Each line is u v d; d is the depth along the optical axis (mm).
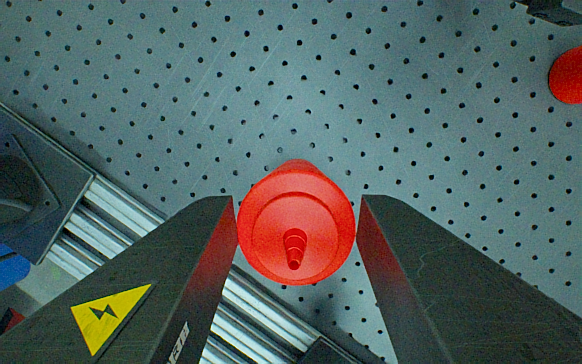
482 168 252
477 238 261
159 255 67
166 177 266
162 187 268
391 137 251
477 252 66
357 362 261
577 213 254
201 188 266
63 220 249
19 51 255
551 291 265
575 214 254
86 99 259
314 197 97
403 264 62
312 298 278
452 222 262
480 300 52
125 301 54
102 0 246
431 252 66
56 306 53
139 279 59
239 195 266
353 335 281
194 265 63
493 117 245
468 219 259
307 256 95
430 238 71
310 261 95
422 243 69
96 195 253
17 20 251
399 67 242
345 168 257
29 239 254
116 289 57
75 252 271
